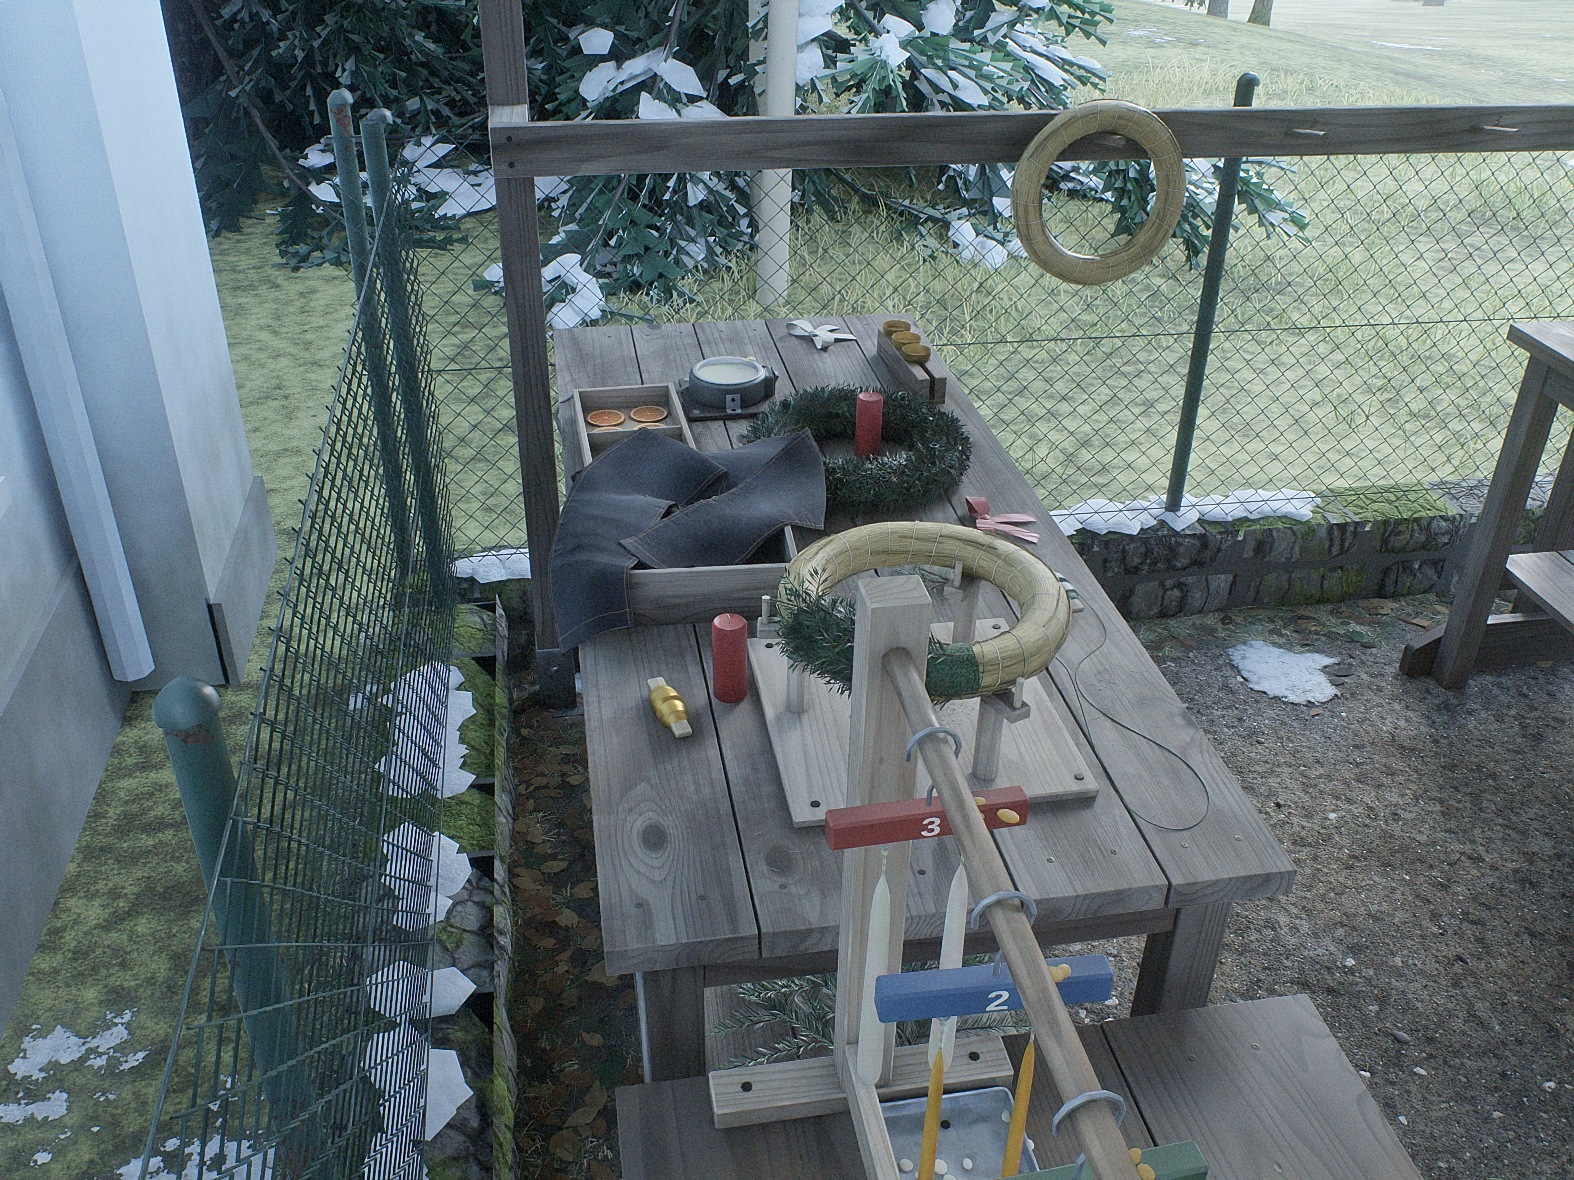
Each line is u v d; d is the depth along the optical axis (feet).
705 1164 3.719
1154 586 10.363
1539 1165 6.454
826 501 6.117
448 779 7.616
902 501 6.162
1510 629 9.848
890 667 3.032
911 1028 6.148
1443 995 7.347
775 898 4.124
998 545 4.851
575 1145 6.472
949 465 6.298
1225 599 10.558
